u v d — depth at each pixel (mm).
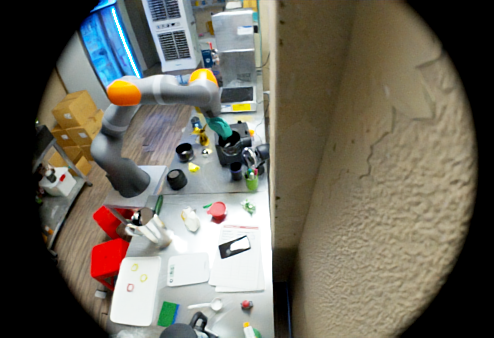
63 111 2099
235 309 770
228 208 1109
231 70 1976
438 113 140
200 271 868
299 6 254
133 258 923
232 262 884
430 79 144
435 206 147
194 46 3178
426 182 159
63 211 1887
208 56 3811
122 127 979
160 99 851
